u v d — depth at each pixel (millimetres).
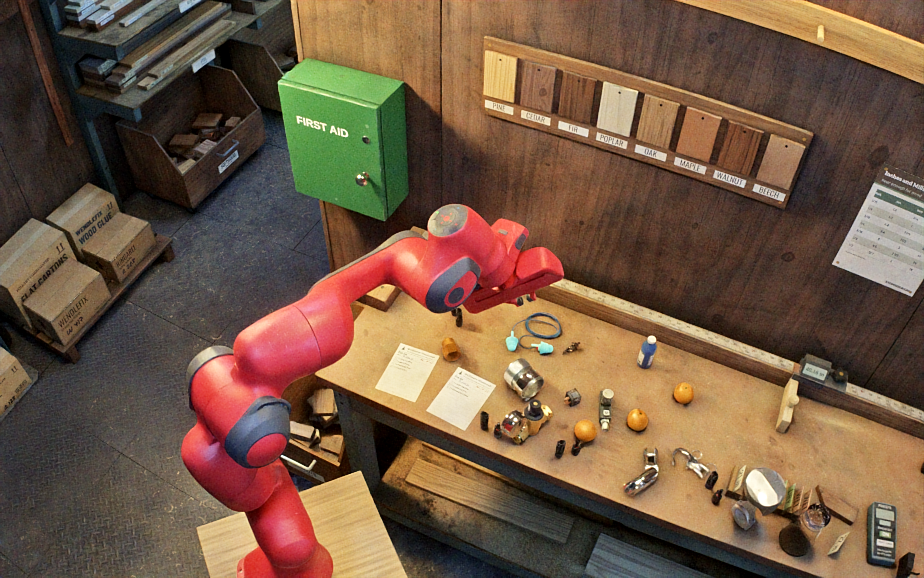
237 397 1040
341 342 1094
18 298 2684
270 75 3703
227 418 1029
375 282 1258
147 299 3064
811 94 1287
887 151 1283
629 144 1555
